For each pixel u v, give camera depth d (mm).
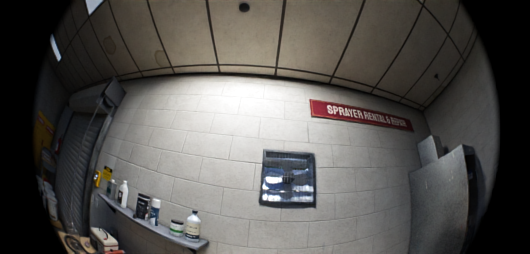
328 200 929
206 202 884
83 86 1346
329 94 1432
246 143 1120
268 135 1163
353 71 1283
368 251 692
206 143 1099
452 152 469
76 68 846
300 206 908
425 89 1136
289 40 1109
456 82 646
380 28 784
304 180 1075
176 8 785
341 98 1419
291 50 1199
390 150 1144
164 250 646
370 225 808
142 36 948
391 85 1300
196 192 911
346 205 906
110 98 1014
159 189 881
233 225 824
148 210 781
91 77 1221
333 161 1078
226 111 1255
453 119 804
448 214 319
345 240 768
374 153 1123
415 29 601
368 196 932
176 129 1142
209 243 741
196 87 1389
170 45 1126
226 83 1425
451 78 725
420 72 971
